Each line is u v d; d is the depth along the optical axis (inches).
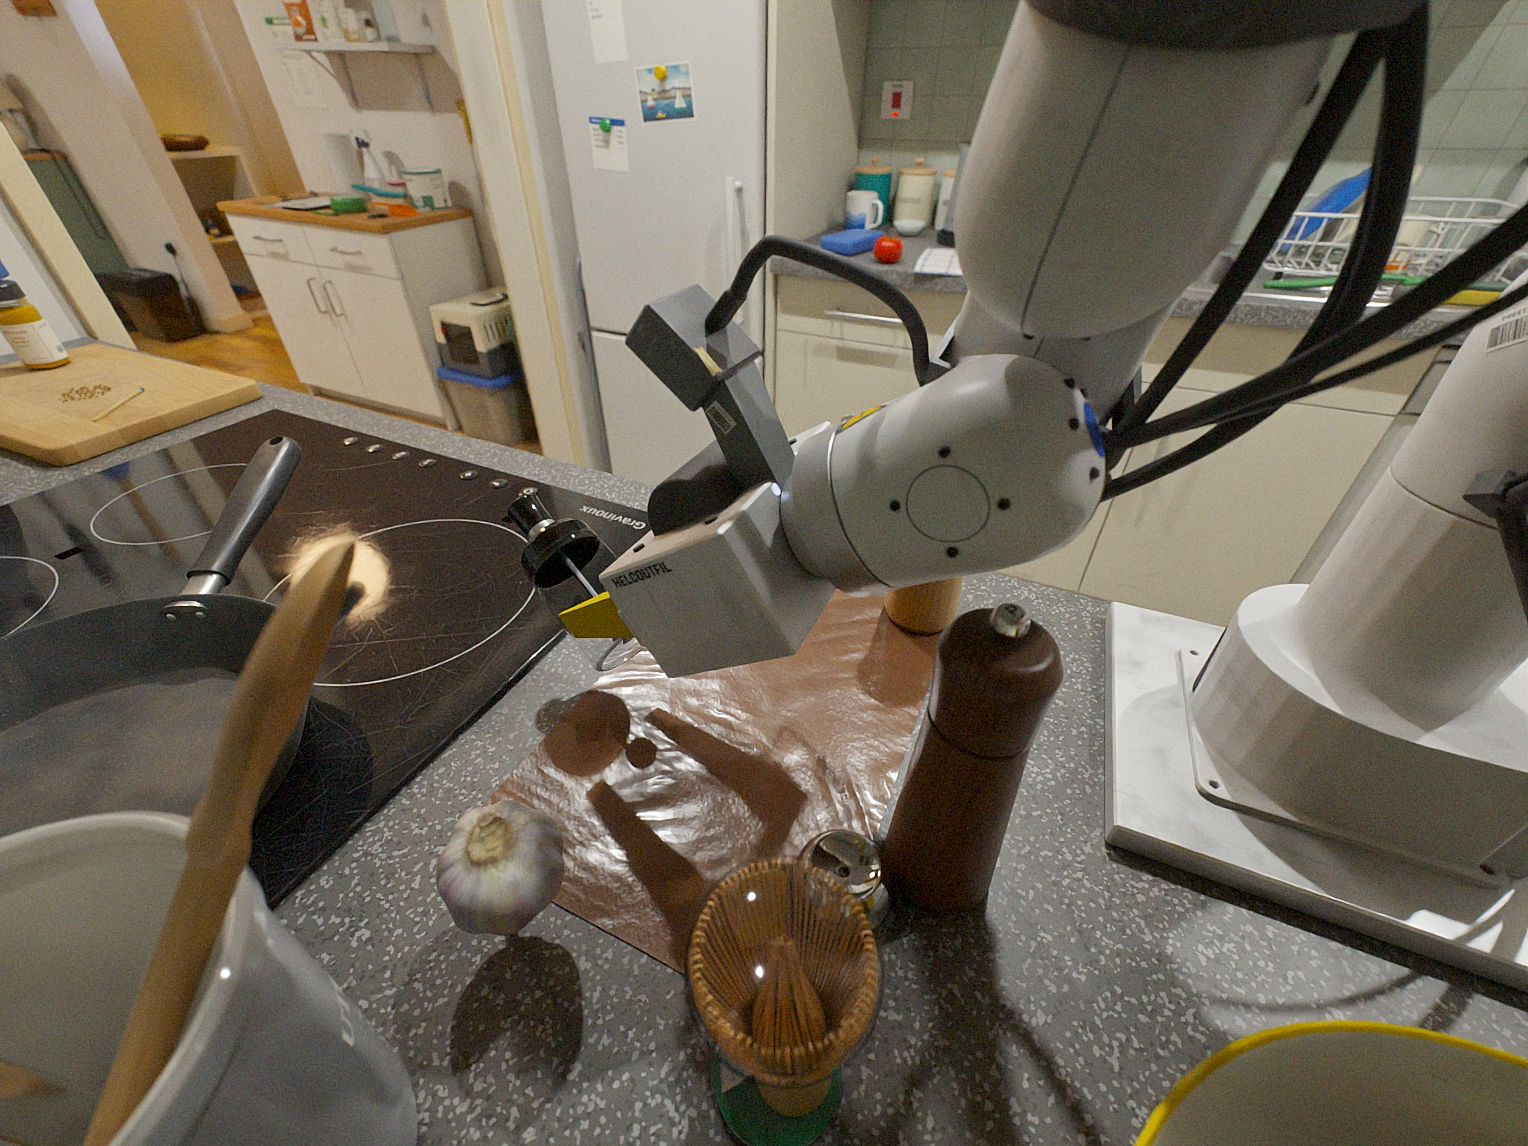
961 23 65.61
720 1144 10.27
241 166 155.70
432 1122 10.50
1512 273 52.98
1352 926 12.79
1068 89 6.47
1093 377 10.43
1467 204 57.82
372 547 22.78
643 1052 11.20
